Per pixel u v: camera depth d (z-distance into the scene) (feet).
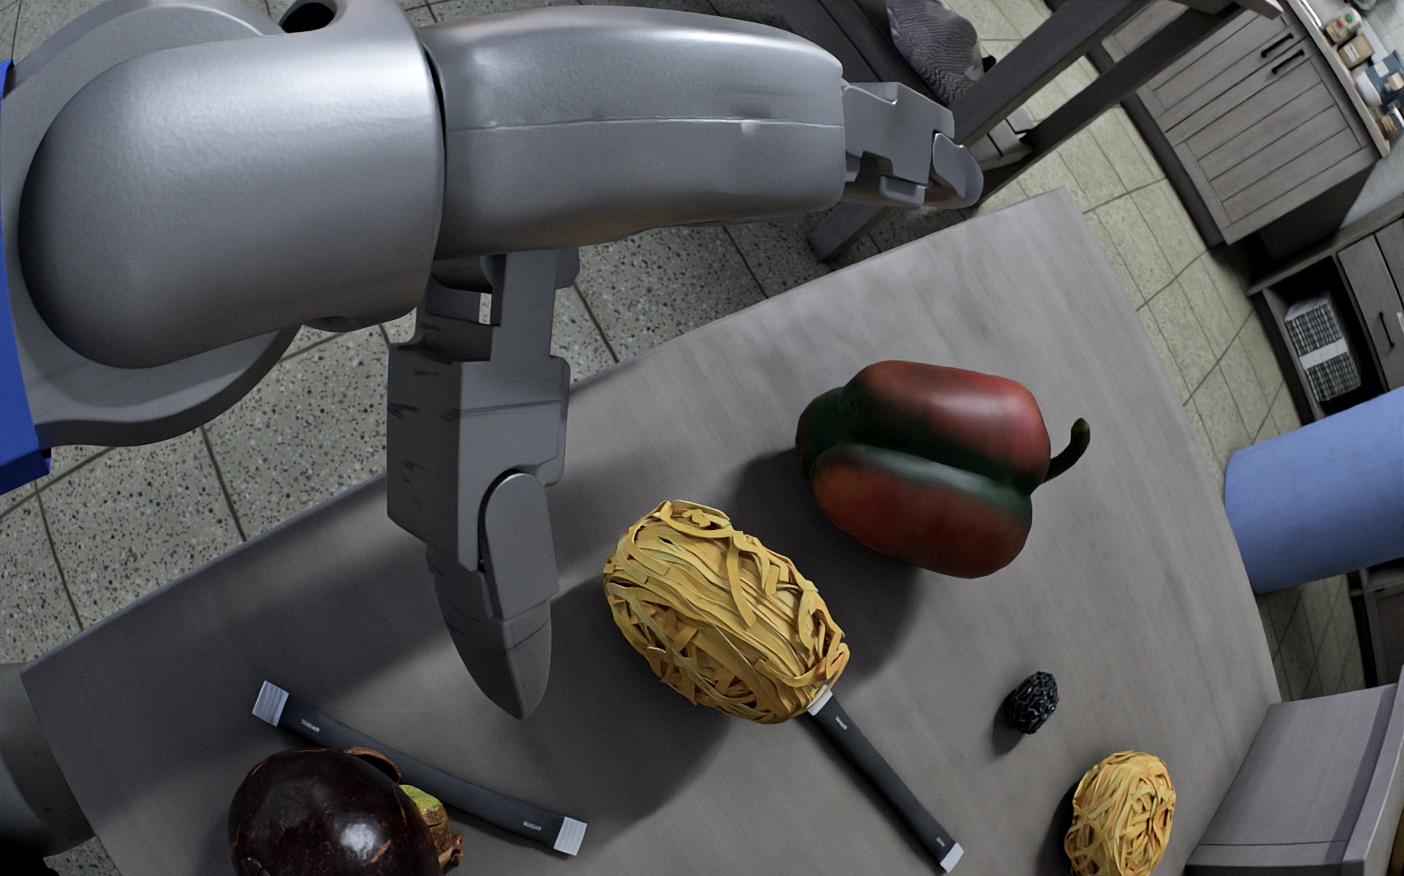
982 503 0.778
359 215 0.254
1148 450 1.301
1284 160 5.752
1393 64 4.502
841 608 0.917
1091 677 1.075
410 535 0.732
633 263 3.861
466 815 0.669
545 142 0.316
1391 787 0.769
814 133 0.401
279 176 0.221
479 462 0.395
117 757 0.514
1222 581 1.329
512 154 0.310
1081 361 1.272
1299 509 4.995
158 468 2.586
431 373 0.393
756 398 0.950
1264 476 5.447
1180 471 1.341
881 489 0.771
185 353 0.222
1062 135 4.274
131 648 0.560
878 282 1.098
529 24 0.305
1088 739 1.040
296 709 0.614
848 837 0.831
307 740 0.610
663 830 0.747
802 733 0.848
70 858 1.802
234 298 0.226
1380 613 6.725
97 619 2.270
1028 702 0.941
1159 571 1.225
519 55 0.299
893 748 0.892
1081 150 6.350
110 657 0.544
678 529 0.650
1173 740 1.138
